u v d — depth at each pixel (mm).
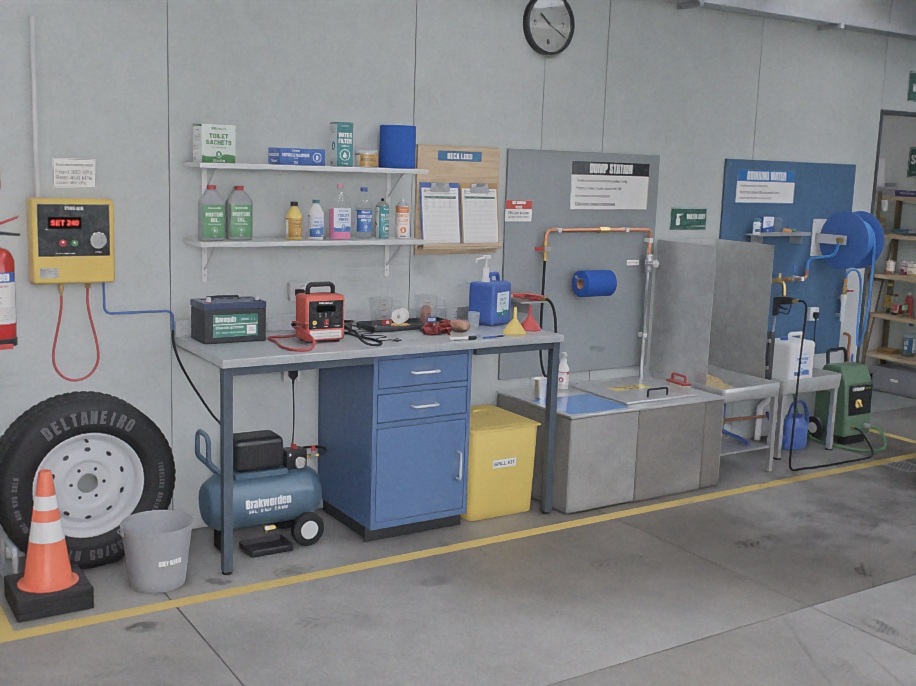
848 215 6589
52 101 4173
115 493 4327
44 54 4129
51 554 3870
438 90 5122
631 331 6049
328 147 4852
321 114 4807
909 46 7038
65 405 4135
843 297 6967
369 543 4686
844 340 7158
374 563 4455
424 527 4865
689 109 6043
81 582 3947
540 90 5452
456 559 4535
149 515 4251
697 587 4325
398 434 4648
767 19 6271
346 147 4738
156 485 4364
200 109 4500
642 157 5885
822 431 6771
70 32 4168
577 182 5659
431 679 3476
